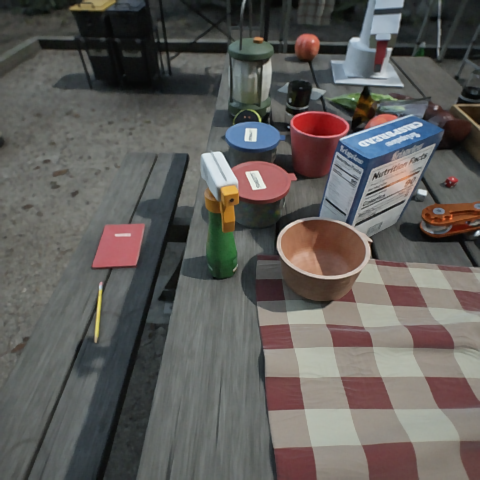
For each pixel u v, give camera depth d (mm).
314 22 2299
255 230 534
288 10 2298
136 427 992
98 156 2070
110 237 938
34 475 552
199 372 370
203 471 305
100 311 777
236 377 366
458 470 306
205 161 348
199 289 450
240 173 532
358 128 787
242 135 621
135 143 2189
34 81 2932
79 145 2162
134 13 2418
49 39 3511
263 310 426
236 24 4322
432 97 923
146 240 945
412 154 421
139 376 1104
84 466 562
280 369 363
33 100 2648
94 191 1816
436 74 1053
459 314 421
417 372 371
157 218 1012
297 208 575
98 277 848
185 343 394
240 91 726
